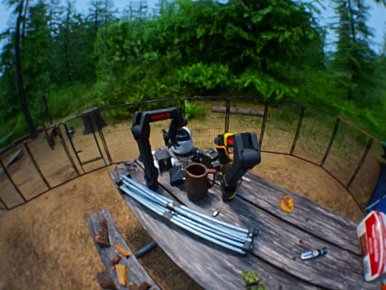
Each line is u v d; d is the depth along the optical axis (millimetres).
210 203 702
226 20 3420
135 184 702
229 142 569
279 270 359
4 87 3140
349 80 2845
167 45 4724
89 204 1494
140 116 628
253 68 4218
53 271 576
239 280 349
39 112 5201
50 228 1021
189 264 430
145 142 650
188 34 4224
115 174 923
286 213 577
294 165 1965
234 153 477
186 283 800
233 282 346
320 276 236
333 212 479
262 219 578
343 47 2728
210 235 489
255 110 4145
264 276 339
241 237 431
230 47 4626
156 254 1038
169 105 5053
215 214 625
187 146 1057
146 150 666
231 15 3070
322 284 198
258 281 315
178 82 4664
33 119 4854
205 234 549
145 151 663
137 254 971
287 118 3635
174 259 449
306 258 341
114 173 932
